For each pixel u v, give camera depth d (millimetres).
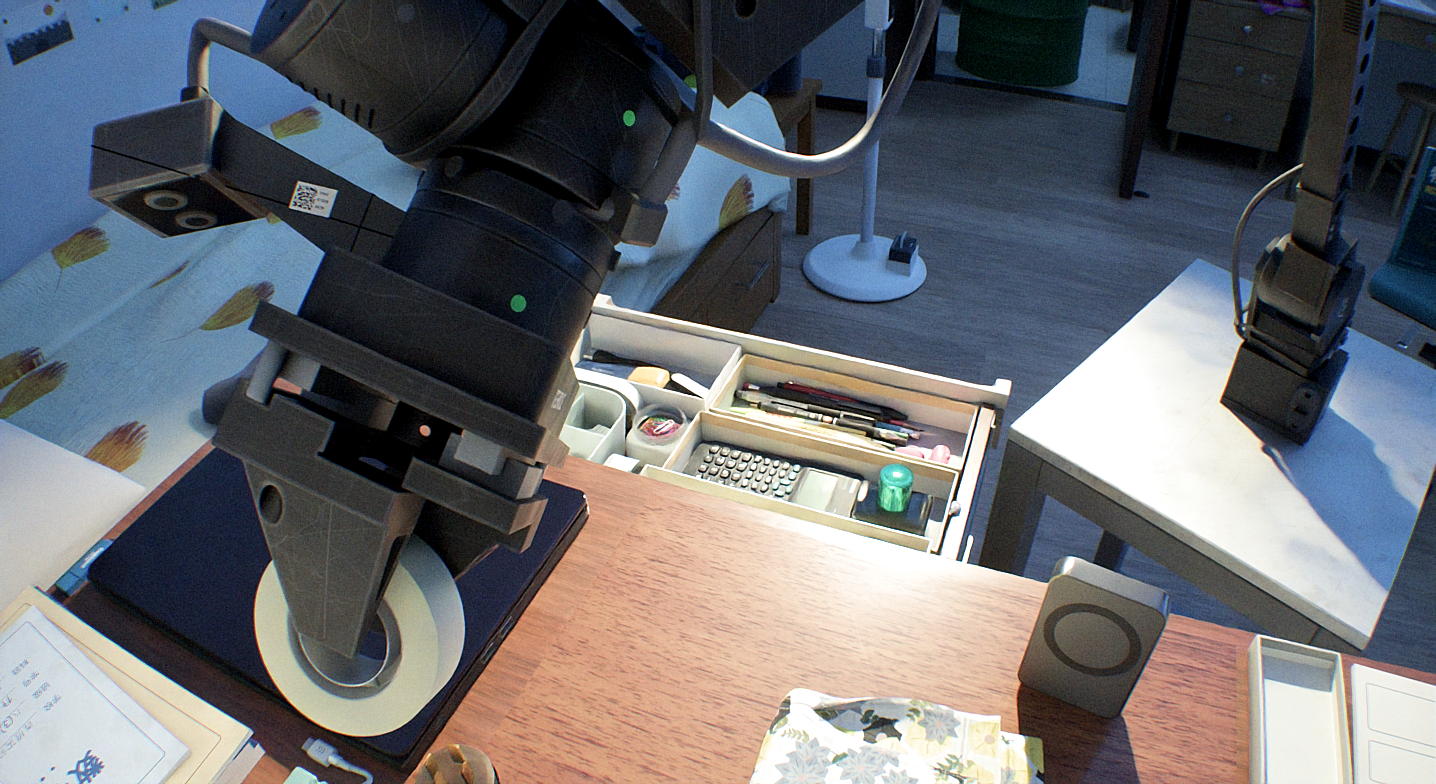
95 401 1072
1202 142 3152
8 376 1106
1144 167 2933
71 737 425
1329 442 743
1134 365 846
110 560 549
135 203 217
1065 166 2922
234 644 497
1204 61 2774
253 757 449
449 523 236
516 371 188
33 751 414
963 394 828
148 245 1415
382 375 173
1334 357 740
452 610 219
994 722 454
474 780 386
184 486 612
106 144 209
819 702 464
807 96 2181
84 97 1498
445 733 476
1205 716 462
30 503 766
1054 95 3525
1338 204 621
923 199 2703
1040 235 2513
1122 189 2697
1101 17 4706
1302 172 605
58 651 474
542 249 208
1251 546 648
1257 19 2611
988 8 3507
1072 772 443
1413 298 1445
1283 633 630
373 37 170
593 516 615
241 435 174
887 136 3125
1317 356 690
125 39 1552
